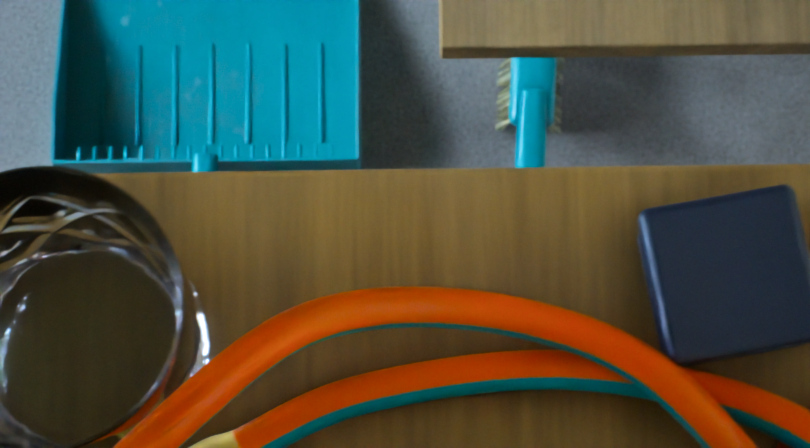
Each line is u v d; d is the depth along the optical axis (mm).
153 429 509
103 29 1557
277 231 604
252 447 575
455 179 607
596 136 1539
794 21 1089
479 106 1545
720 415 567
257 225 604
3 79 1553
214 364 521
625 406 591
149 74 1549
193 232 604
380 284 600
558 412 591
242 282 600
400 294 563
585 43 1087
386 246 603
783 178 607
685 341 574
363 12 1563
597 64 1552
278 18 1558
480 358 583
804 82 1548
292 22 1557
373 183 607
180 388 517
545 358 583
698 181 607
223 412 591
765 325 575
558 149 1537
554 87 1488
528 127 1469
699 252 580
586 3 1092
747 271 579
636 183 607
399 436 589
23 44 1559
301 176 608
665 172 607
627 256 601
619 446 588
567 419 590
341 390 579
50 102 1548
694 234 581
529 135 1467
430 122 1543
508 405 591
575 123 1542
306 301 599
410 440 589
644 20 1089
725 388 578
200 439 590
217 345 596
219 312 598
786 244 580
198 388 515
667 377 568
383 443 589
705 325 575
